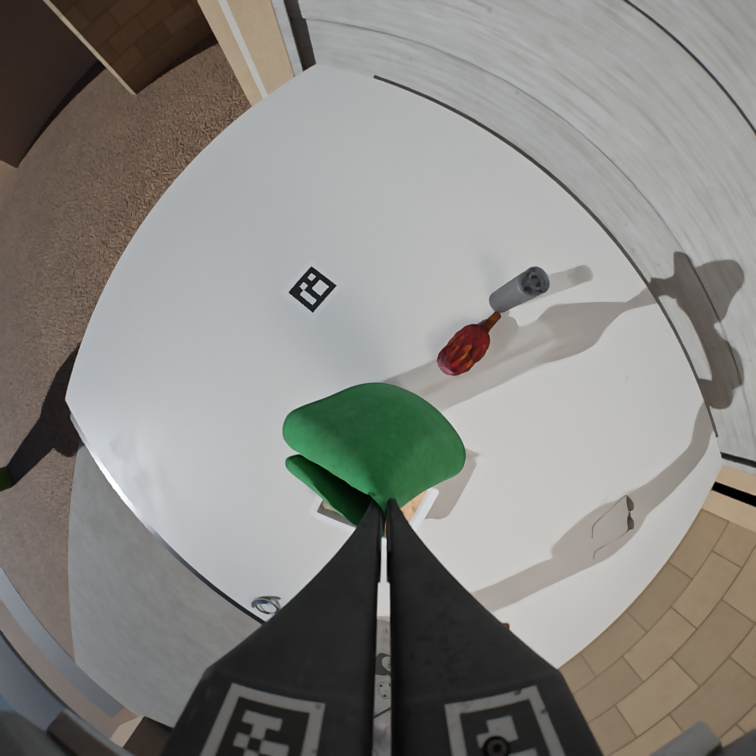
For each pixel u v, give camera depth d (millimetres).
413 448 153
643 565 430
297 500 437
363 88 378
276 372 424
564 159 398
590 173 376
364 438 151
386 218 403
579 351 406
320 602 53
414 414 186
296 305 416
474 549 434
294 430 179
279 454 432
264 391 427
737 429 387
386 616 451
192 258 416
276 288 416
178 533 455
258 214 408
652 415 406
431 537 434
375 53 370
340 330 417
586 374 408
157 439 441
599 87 182
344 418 175
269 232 410
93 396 443
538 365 411
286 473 434
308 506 437
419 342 415
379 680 299
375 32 300
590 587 437
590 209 468
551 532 429
